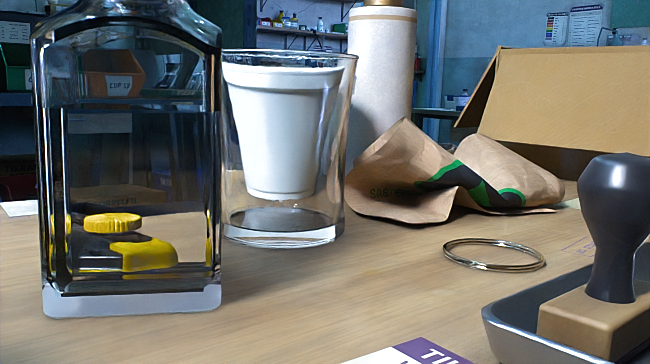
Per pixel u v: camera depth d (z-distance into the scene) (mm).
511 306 187
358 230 340
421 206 395
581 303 176
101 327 197
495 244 315
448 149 576
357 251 297
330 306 222
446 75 6100
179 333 194
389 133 389
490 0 5631
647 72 491
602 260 180
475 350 189
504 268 269
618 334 163
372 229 343
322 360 179
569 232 352
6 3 3401
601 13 4848
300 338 194
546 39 5232
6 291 227
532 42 5337
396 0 455
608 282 178
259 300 226
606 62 521
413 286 248
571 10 5037
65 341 186
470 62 5862
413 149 364
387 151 362
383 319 212
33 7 3498
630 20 4670
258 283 245
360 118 461
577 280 216
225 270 260
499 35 5589
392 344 191
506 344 166
